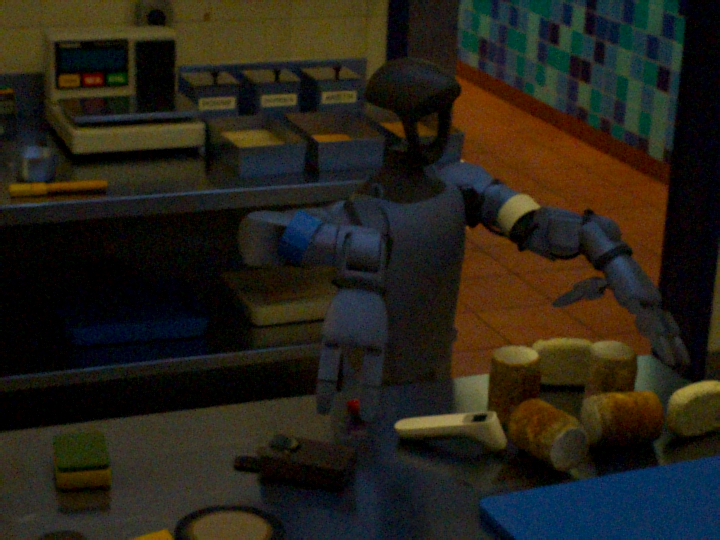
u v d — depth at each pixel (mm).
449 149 3443
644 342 4989
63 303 3589
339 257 2160
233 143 3293
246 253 2184
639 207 6364
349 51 3959
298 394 4042
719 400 2177
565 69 7405
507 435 2163
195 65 3817
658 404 2126
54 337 3429
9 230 3796
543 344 2301
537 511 1927
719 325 4647
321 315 3577
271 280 3770
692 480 2021
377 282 2116
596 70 7137
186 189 3198
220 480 2008
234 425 2162
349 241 2116
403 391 2290
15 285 3723
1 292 3676
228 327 3521
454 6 5944
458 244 2463
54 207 3088
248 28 3847
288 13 3871
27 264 3839
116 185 3207
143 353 3363
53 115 3532
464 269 5581
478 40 8253
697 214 4530
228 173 3318
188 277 3817
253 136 3467
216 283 3784
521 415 2087
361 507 1953
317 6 3891
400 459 2082
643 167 6832
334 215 2293
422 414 2217
